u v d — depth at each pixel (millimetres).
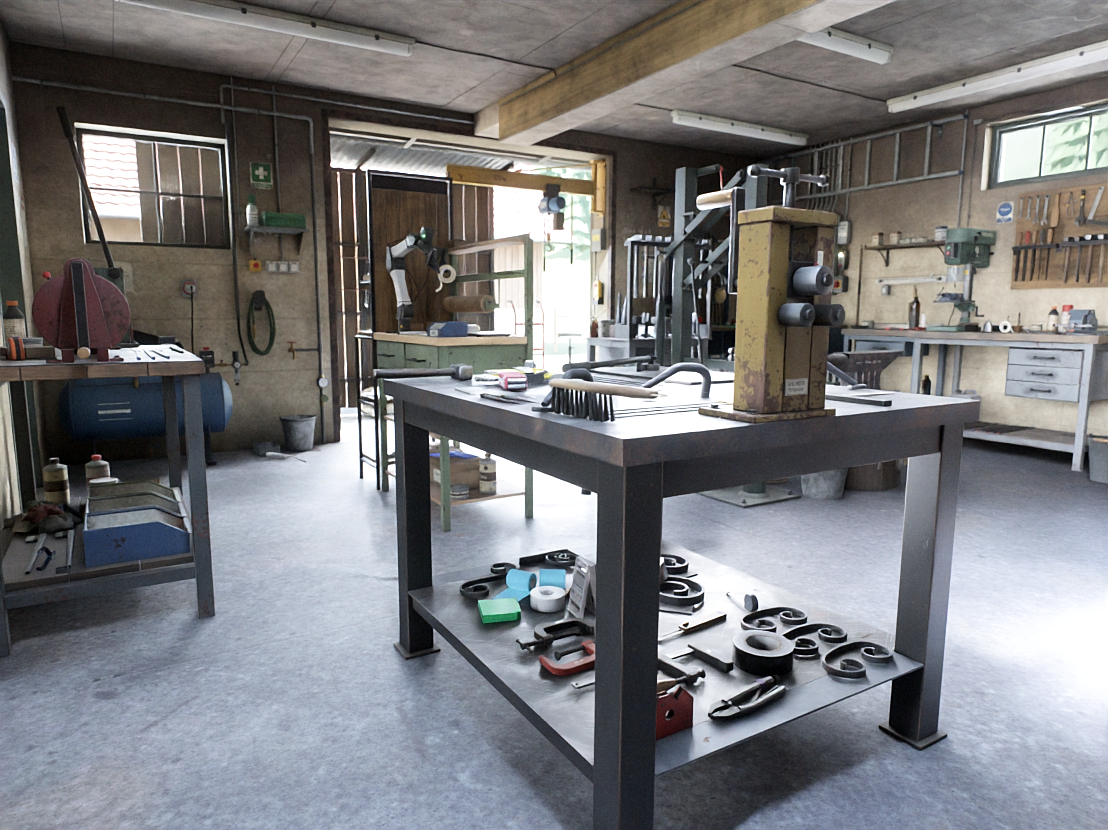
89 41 4393
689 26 3761
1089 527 3481
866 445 1481
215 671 2063
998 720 1826
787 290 1289
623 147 6761
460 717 1832
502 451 1538
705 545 3194
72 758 1659
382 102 5576
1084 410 4683
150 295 4939
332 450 5358
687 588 2064
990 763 1651
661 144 6980
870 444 1487
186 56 4645
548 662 1649
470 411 1603
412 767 1630
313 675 2042
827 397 1632
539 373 1989
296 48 4498
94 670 2066
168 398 3312
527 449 1443
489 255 7780
